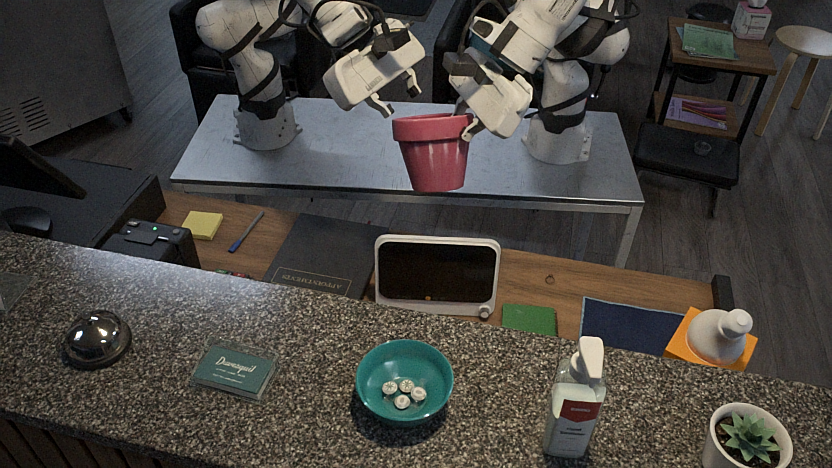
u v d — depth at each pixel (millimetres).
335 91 1067
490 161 1716
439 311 1313
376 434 793
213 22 1481
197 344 888
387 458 770
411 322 926
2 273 978
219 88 2830
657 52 3887
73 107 2910
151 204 1479
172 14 2743
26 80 2704
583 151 1747
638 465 769
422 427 802
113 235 1274
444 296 1286
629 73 3681
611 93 3507
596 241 2624
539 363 877
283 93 1689
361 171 1671
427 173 1113
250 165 1681
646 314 1330
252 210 1548
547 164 1712
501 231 2656
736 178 2564
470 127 1068
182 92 3422
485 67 1058
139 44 3826
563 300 1355
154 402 818
